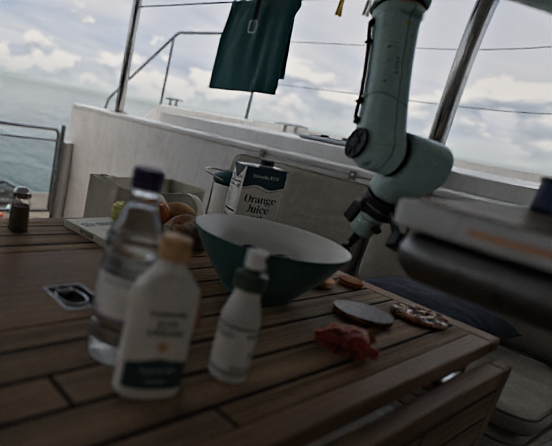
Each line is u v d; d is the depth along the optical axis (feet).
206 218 2.880
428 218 1.474
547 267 1.243
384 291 3.139
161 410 1.526
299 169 6.654
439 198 5.408
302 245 2.891
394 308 2.765
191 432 1.450
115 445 1.341
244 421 1.548
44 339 1.813
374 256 5.786
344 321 2.521
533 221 1.513
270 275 2.356
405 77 2.447
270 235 2.995
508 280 1.306
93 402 1.505
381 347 2.285
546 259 1.244
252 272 1.670
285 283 2.380
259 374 1.848
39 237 2.967
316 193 6.398
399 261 1.572
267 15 7.404
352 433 1.750
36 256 2.636
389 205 2.556
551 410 3.621
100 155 10.716
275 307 2.539
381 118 2.382
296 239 2.929
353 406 1.747
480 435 2.667
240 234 2.996
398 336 2.451
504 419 3.453
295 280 2.361
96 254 2.841
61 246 2.874
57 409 1.443
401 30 2.480
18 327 1.864
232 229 2.989
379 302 2.914
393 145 2.347
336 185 6.216
